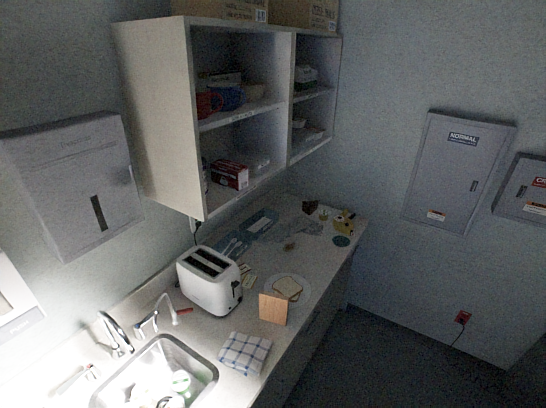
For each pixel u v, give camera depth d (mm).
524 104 1114
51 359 851
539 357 1409
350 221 1664
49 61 642
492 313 1596
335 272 1361
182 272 1111
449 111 1278
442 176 1341
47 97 661
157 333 1046
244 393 869
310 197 1966
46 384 859
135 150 926
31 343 804
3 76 584
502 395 1612
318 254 1473
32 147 591
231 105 901
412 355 1916
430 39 1189
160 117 780
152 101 769
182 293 1211
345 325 2149
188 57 637
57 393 787
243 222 1607
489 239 1430
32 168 602
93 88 748
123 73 784
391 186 1615
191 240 1335
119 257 1005
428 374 1793
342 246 1496
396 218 1685
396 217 1682
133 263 1070
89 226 769
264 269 1372
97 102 770
